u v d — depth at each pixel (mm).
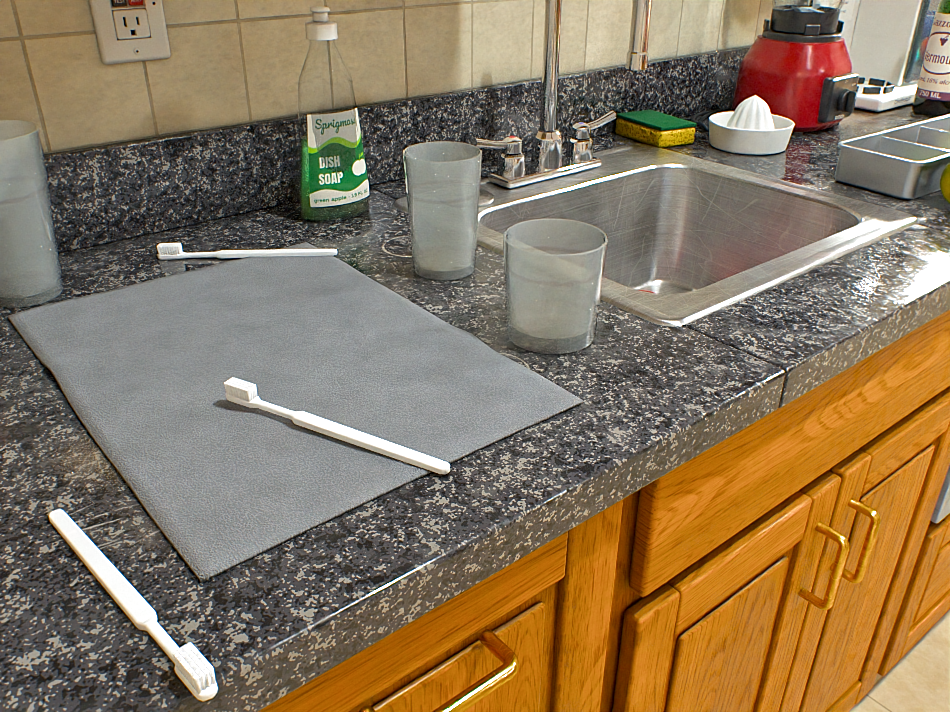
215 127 921
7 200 807
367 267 831
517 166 1048
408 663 517
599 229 1120
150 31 837
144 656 402
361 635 445
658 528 661
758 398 639
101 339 685
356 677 490
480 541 481
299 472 528
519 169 1051
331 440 559
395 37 1021
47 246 846
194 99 895
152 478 520
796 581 919
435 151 1111
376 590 442
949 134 1149
